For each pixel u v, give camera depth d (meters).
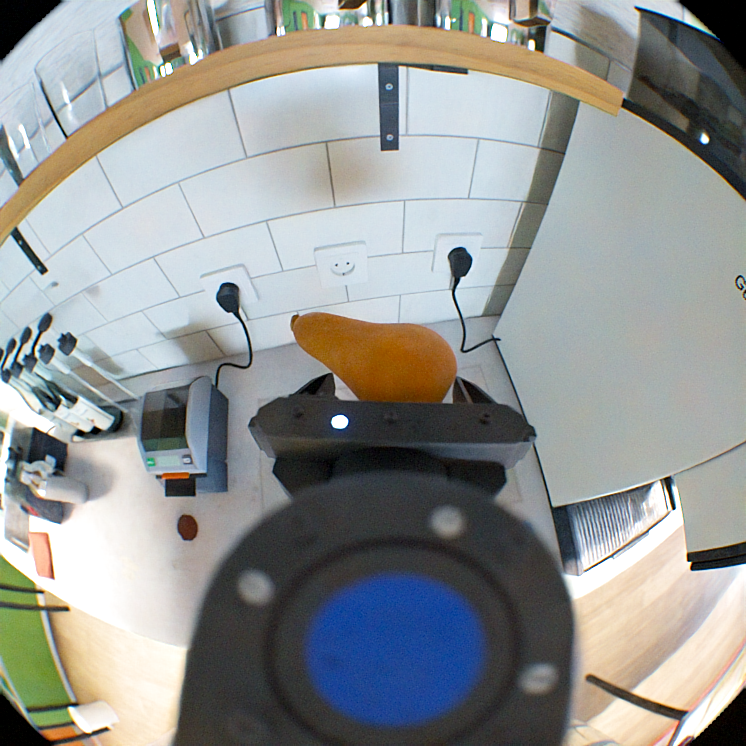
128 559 0.402
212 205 0.322
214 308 0.496
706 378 0.138
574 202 0.267
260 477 0.499
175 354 0.585
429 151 0.307
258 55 0.071
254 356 0.627
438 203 0.384
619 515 0.369
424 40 0.073
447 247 0.449
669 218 0.141
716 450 0.123
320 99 0.229
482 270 0.521
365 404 0.119
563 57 0.150
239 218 0.353
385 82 0.214
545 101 0.222
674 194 0.123
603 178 0.204
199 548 0.431
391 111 0.250
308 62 0.080
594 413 0.315
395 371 0.156
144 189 0.261
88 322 0.420
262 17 0.116
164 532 0.441
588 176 0.225
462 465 0.129
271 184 0.319
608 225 0.226
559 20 0.095
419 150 0.306
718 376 0.123
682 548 0.902
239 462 0.514
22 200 0.065
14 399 0.532
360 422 0.113
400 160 0.317
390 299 0.564
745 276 0.075
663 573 0.868
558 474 0.407
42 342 0.403
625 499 0.381
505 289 0.577
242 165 0.284
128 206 0.272
